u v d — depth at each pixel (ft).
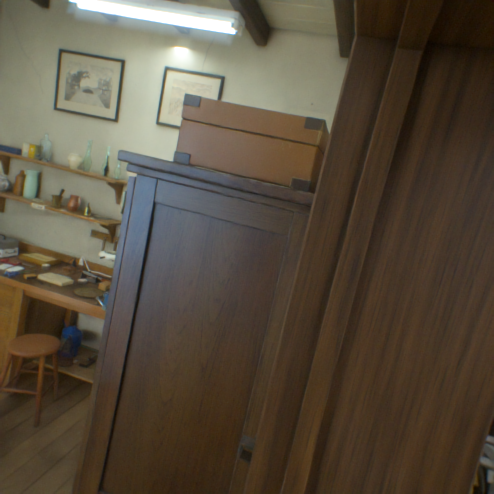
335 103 9.118
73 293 9.143
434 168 1.843
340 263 1.947
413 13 1.470
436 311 1.903
